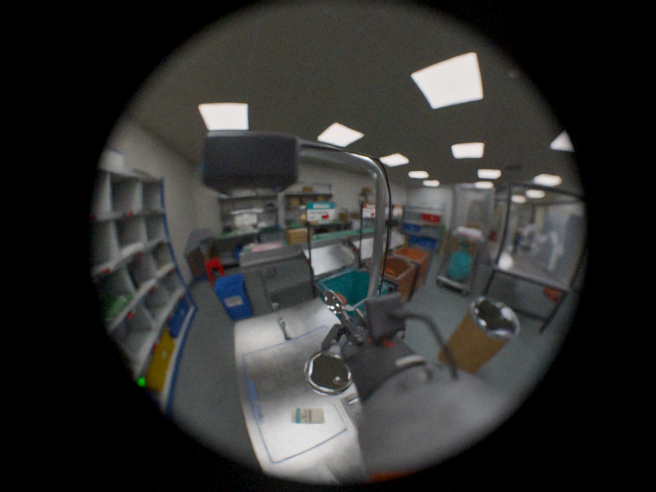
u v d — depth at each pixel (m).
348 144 2.180
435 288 1.700
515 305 0.724
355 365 0.088
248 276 2.086
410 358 0.071
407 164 3.017
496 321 0.351
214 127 0.925
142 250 0.336
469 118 0.708
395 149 2.208
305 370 0.289
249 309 1.195
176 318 0.575
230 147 0.065
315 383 0.252
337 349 0.127
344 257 1.443
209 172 0.061
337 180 4.041
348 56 0.410
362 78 0.641
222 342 0.756
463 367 0.383
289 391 0.213
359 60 0.443
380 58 0.396
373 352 0.090
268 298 1.166
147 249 0.401
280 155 0.090
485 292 0.956
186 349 0.476
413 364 0.065
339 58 0.432
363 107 1.082
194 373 0.325
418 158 2.453
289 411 0.149
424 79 0.487
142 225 0.363
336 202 4.205
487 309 0.468
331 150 0.155
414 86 0.609
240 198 2.555
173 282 0.791
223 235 2.066
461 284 1.408
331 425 0.121
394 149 2.215
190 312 0.850
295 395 0.203
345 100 0.975
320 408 0.170
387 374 0.062
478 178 2.536
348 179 4.284
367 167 0.207
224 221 2.403
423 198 6.053
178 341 0.453
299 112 1.147
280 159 0.091
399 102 0.894
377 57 0.391
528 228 0.816
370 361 0.082
